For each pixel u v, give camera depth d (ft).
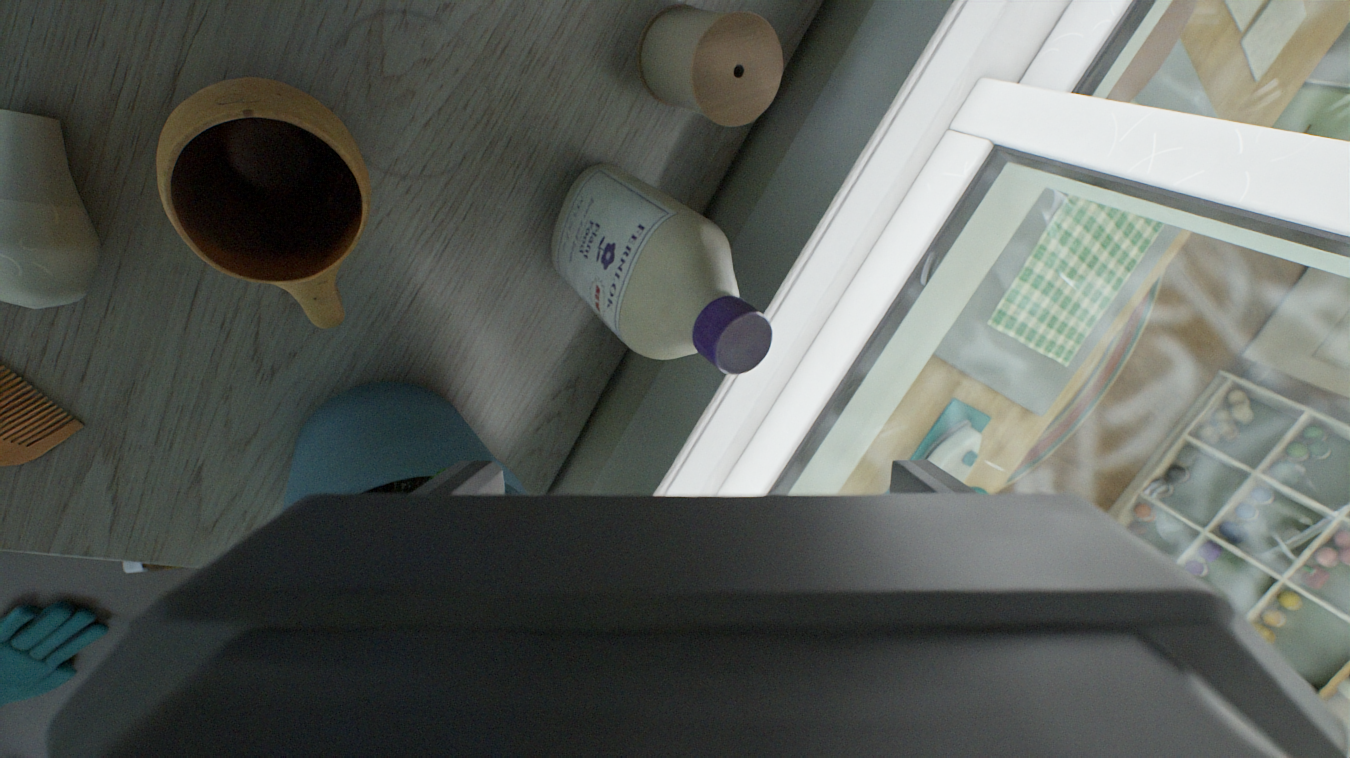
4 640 2.639
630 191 1.514
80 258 1.205
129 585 2.819
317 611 0.189
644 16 1.597
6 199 1.127
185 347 1.486
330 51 1.350
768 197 1.796
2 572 2.565
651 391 1.953
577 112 1.635
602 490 2.005
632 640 0.183
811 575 0.199
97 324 1.390
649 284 1.355
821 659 0.174
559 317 1.884
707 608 0.188
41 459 1.461
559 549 0.216
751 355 1.259
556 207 1.727
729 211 1.925
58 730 0.200
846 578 0.197
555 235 1.727
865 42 1.677
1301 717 0.191
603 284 1.489
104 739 0.198
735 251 1.839
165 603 0.192
